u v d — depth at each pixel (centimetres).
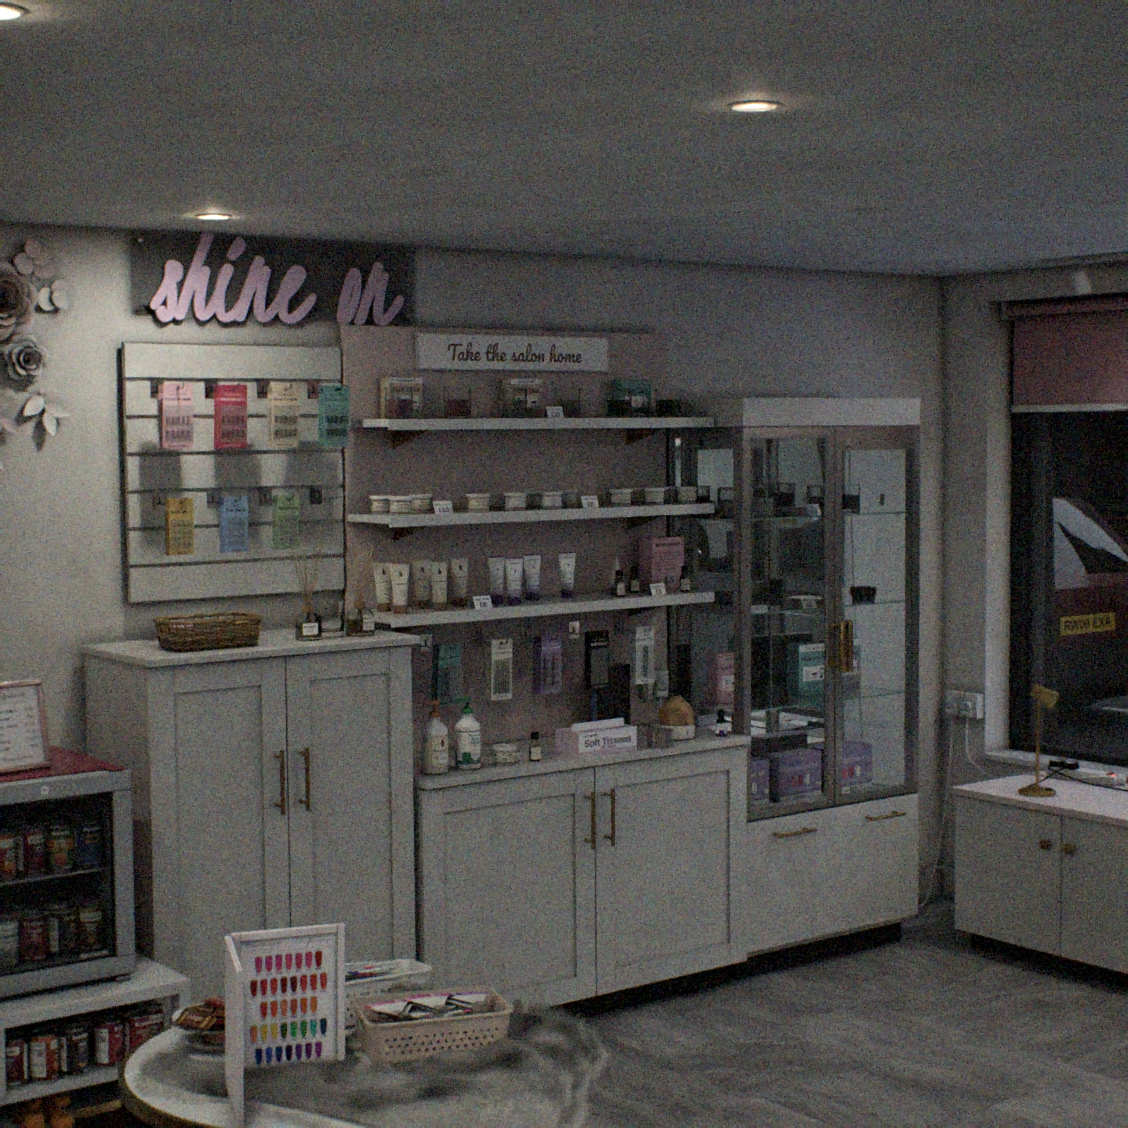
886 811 644.8
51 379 504.2
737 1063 534.6
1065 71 297.3
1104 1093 507.9
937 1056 538.9
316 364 547.0
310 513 548.2
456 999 395.7
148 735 481.7
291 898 508.0
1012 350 698.8
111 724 499.4
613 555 614.8
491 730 589.6
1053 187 442.8
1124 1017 572.8
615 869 573.6
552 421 568.7
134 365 513.9
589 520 608.3
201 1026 385.3
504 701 592.0
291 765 506.1
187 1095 362.8
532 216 493.2
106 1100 489.3
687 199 459.5
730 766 598.2
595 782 566.4
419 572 561.0
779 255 612.0
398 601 545.4
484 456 583.0
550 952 560.5
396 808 526.4
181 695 487.0
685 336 633.6
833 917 632.2
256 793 501.2
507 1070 366.3
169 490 522.8
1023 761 684.8
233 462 532.8
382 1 244.4
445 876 537.0
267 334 541.4
